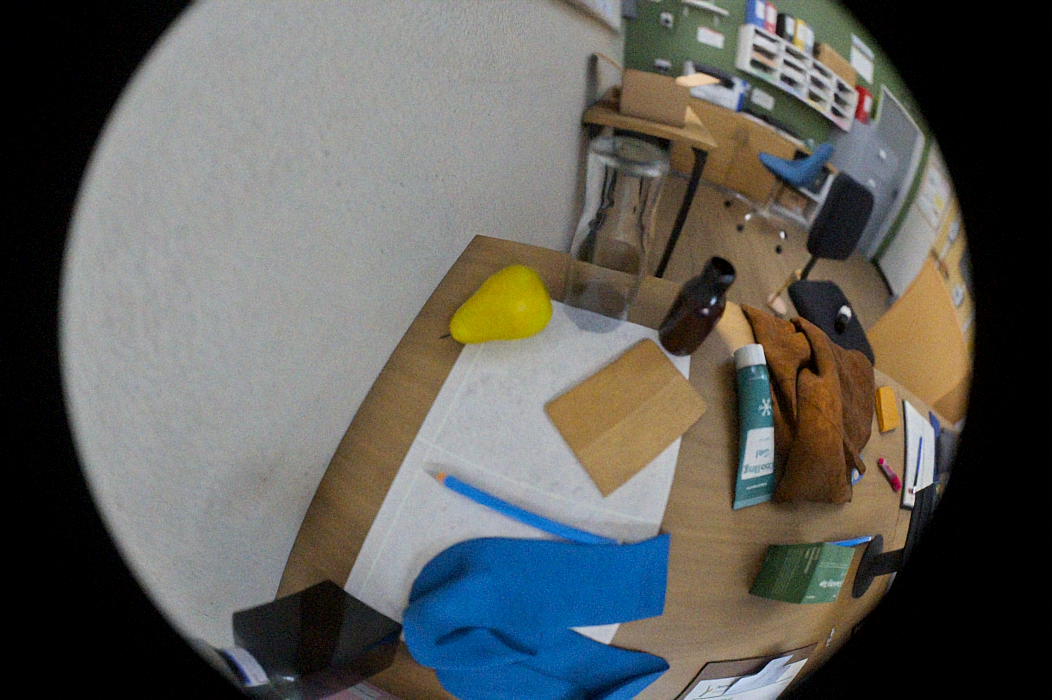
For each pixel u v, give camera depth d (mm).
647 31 1256
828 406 135
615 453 197
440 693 74
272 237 120
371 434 220
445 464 204
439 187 262
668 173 1970
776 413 192
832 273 1270
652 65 1515
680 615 110
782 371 193
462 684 84
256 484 124
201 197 66
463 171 290
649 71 1576
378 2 88
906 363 379
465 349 264
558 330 270
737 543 137
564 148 655
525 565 153
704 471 182
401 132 185
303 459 174
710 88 1217
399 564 154
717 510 159
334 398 204
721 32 927
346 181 158
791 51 602
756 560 120
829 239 498
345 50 98
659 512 168
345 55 101
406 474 199
